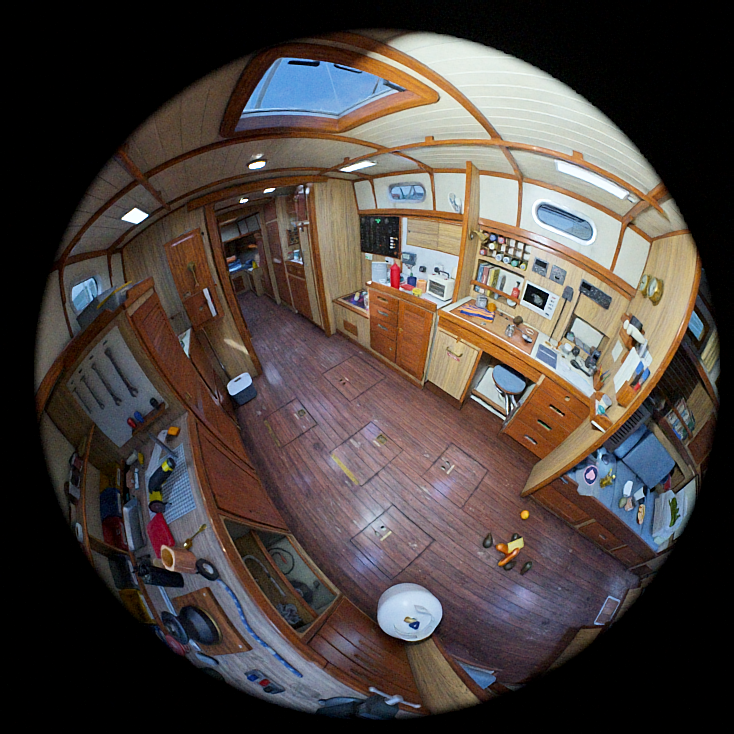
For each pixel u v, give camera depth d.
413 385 1.947
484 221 1.049
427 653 0.232
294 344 2.465
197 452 0.526
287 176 1.112
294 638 0.154
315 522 1.071
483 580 0.703
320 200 1.483
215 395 1.248
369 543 0.983
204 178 0.482
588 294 0.748
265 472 1.302
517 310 1.278
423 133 0.476
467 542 0.932
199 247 0.930
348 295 2.389
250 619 0.162
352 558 0.904
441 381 1.627
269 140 0.404
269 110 0.209
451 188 1.033
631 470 0.560
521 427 1.184
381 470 1.362
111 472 0.274
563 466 0.766
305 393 1.886
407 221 1.538
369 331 2.045
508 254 1.127
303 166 0.939
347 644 0.227
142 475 0.368
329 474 1.334
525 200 0.727
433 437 1.543
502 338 1.094
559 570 0.542
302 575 0.712
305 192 1.369
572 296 0.849
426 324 1.458
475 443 1.476
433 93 0.156
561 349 1.041
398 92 0.197
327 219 1.670
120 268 0.462
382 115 0.329
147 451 0.453
